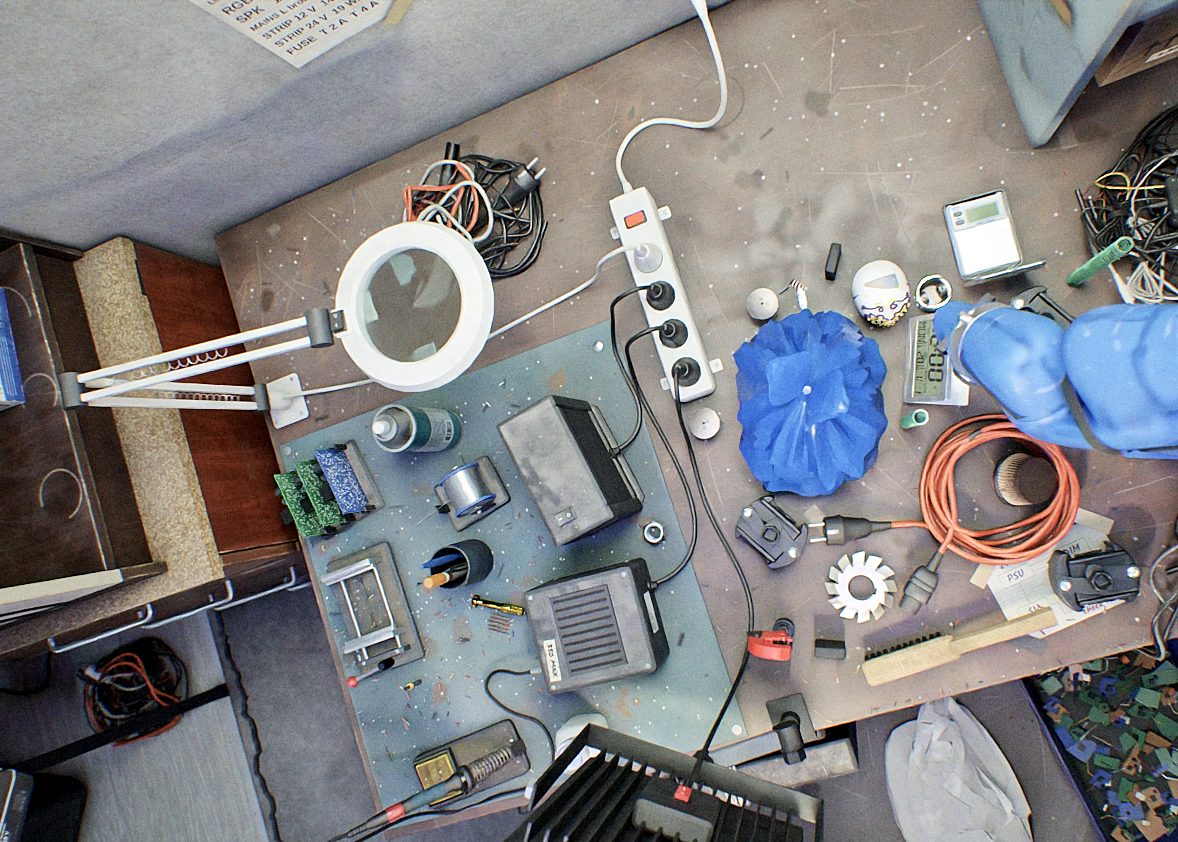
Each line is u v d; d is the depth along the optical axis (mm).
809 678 1153
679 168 1208
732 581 1179
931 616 1119
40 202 1144
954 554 1114
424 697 1280
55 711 2504
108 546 1168
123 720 2309
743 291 1184
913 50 1138
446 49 1100
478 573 1210
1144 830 1650
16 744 2534
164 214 1277
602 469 1116
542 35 1138
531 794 877
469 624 1266
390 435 1115
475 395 1271
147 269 1322
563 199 1247
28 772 1785
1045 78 977
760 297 1139
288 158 1235
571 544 1232
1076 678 1686
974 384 861
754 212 1183
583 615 1123
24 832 2278
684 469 1198
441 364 931
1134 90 1075
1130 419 702
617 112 1231
